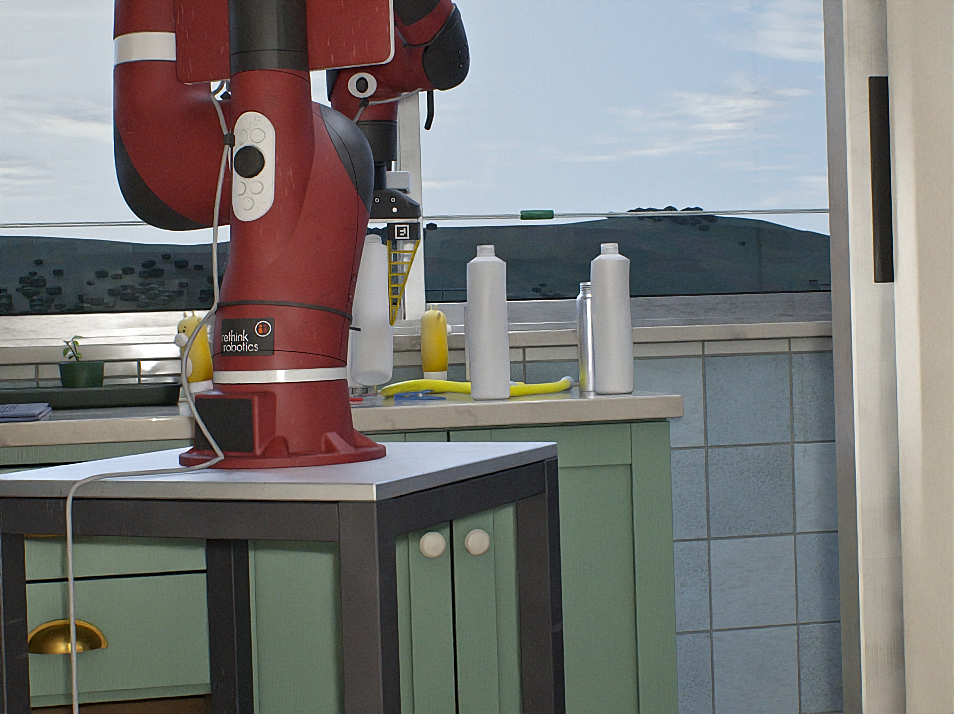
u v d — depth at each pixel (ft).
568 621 7.073
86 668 6.639
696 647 8.662
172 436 6.616
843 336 3.655
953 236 3.309
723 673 8.695
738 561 8.707
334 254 5.305
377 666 4.494
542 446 5.686
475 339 7.142
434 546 6.815
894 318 3.624
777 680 8.756
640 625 7.112
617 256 7.323
